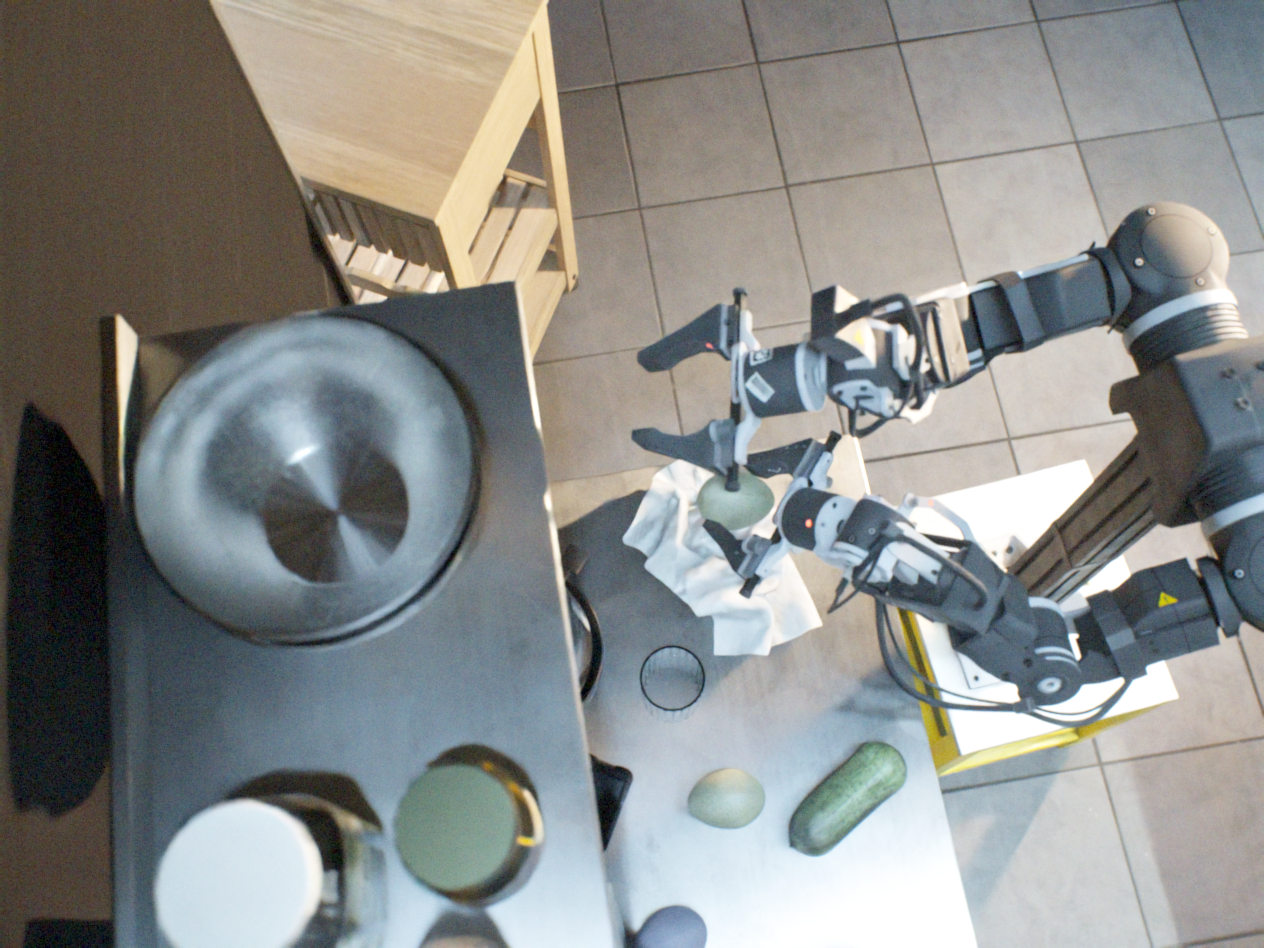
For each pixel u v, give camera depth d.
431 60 1.694
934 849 1.296
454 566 0.739
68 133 0.847
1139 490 1.303
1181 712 2.227
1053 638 1.151
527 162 2.631
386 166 1.640
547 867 0.761
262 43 1.709
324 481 0.814
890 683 1.354
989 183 2.592
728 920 1.278
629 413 2.439
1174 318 1.145
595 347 2.487
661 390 2.453
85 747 0.722
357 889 0.666
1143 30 2.709
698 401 2.445
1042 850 2.155
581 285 2.533
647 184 2.609
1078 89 2.663
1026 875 2.142
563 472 2.401
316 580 0.792
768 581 1.357
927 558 1.078
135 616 0.798
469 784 0.669
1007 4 2.739
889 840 1.300
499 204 2.194
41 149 0.796
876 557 1.056
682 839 1.305
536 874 0.760
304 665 0.806
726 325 1.060
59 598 0.719
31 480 0.707
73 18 0.891
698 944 1.224
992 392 2.437
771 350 1.018
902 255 2.540
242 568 0.779
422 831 0.661
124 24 1.006
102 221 0.885
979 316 1.186
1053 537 1.558
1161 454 1.167
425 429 0.799
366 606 0.763
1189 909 2.118
